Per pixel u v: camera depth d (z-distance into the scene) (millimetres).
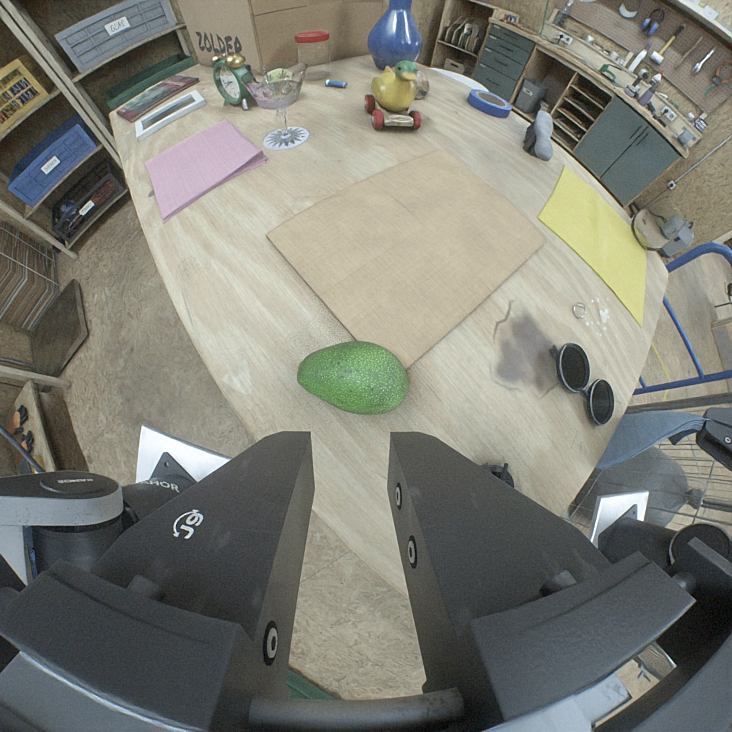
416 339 249
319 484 221
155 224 270
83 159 748
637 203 1687
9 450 581
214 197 281
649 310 298
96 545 71
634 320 288
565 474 234
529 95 1496
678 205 1270
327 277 257
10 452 582
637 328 285
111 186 1125
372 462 228
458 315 257
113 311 1118
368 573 950
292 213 278
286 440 82
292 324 250
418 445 82
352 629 869
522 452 237
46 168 595
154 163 284
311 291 258
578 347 242
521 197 314
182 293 250
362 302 254
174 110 338
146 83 685
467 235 281
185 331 1124
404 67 208
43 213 892
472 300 262
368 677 783
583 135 1552
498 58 1334
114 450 963
